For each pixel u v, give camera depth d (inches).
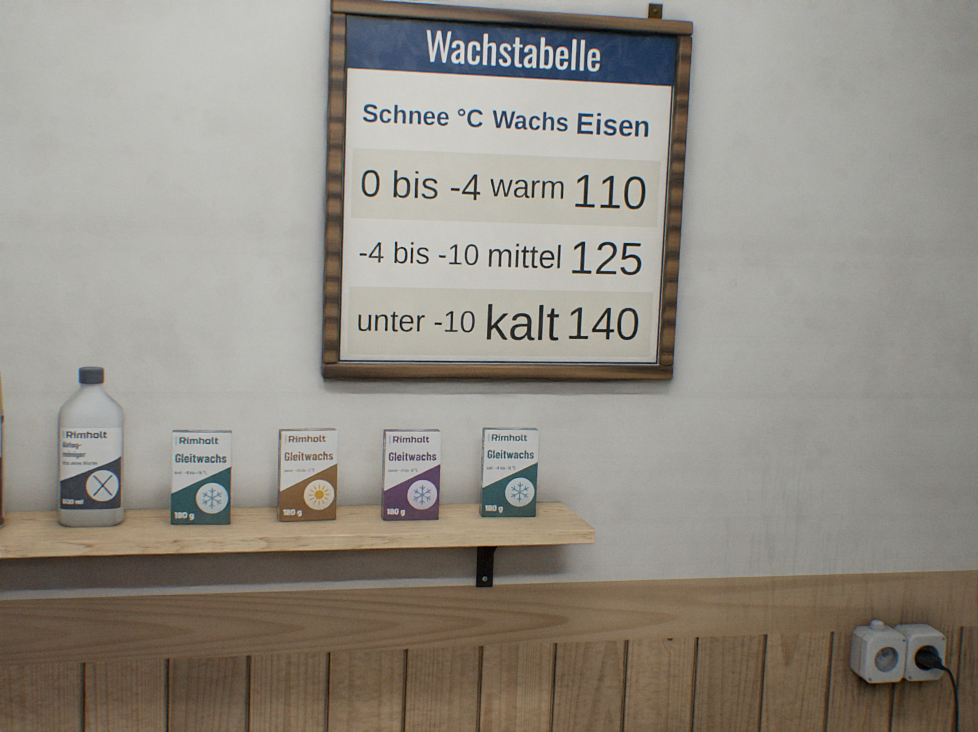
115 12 73.08
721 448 84.39
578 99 78.88
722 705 86.80
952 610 89.63
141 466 76.62
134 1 73.22
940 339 86.75
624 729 85.50
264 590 79.15
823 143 83.17
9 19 71.95
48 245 73.92
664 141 80.38
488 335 79.58
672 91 80.08
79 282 74.53
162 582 77.76
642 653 85.06
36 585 76.21
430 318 78.67
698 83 80.88
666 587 84.82
